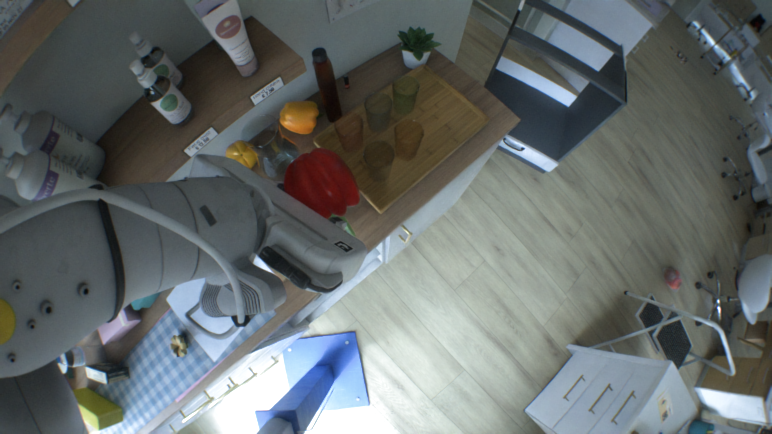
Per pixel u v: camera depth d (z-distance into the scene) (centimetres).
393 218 65.8
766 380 62.7
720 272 150.4
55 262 6.4
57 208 6.9
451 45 102.4
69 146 26.4
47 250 6.1
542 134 152.0
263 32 41.0
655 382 67.9
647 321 121.5
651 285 149.2
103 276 9.0
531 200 163.3
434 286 150.0
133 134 35.9
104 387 51.5
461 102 73.7
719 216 164.4
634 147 177.3
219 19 27.9
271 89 39.5
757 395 63.5
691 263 152.9
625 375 85.9
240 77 38.2
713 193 170.4
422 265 152.8
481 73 188.3
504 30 193.1
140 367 54.4
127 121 36.7
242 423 127.6
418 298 148.3
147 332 57.1
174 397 53.1
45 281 5.9
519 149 151.1
